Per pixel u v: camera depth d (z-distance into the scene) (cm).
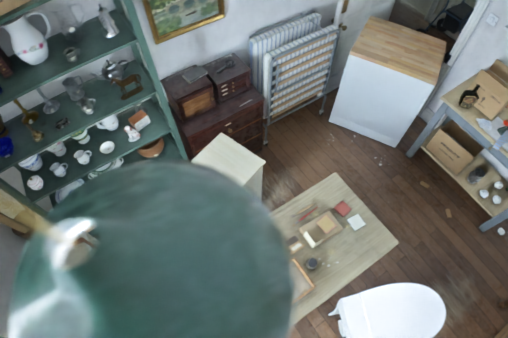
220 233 31.8
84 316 24.8
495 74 218.1
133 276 24.6
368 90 272.8
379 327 183.1
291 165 303.9
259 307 30.7
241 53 256.7
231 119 245.0
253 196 41.5
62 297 25.2
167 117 206.2
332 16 284.3
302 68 256.4
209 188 36.1
